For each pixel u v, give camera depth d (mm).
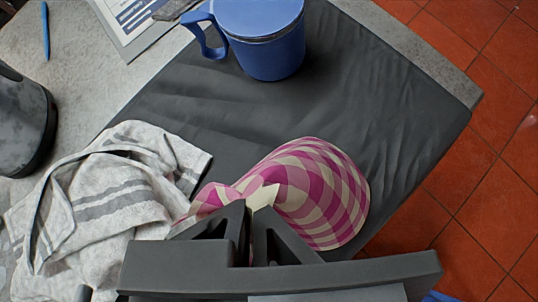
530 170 1044
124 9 428
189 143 363
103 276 291
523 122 1092
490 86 1151
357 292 73
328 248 287
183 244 84
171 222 301
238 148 352
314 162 204
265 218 122
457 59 1202
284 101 357
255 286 74
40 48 453
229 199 140
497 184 1059
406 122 329
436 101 329
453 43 1221
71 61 430
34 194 324
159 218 288
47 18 469
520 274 963
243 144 352
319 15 377
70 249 301
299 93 356
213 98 372
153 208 291
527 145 1068
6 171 356
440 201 1087
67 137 397
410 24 1274
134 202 292
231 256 82
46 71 436
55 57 440
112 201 299
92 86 410
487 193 1059
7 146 331
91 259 292
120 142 335
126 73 404
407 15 1286
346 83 350
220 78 377
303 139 314
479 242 1023
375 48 355
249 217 130
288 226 118
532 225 995
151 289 74
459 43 1217
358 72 351
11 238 372
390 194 313
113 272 304
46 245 306
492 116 1122
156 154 349
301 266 77
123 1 433
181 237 100
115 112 392
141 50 404
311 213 184
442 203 1084
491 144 1098
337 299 72
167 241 85
